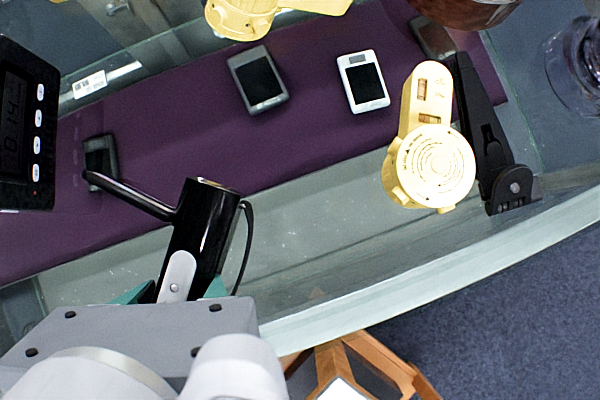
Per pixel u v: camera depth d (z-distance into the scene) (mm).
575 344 1248
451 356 1257
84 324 191
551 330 1255
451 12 306
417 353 1260
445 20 321
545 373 1243
